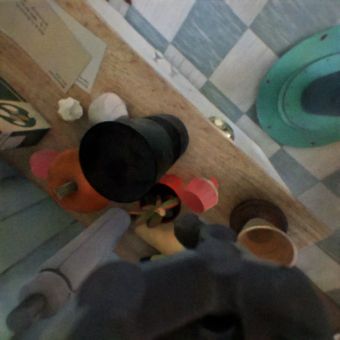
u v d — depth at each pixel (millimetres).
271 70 1037
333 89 698
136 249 532
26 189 526
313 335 55
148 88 390
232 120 1202
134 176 317
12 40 432
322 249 1313
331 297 1400
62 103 411
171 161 283
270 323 57
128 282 54
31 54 427
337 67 905
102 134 261
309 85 928
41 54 421
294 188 1235
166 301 53
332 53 970
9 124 404
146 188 269
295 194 1245
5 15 415
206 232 95
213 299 58
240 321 70
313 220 388
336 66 905
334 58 899
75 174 380
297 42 1020
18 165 542
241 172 394
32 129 434
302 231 400
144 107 404
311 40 971
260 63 1079
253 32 1048
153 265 61
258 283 59
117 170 301
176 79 717
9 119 410
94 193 389
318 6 980
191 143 402
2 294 386
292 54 999
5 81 464
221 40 1092
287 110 992
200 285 57
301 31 1007
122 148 331
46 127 465
